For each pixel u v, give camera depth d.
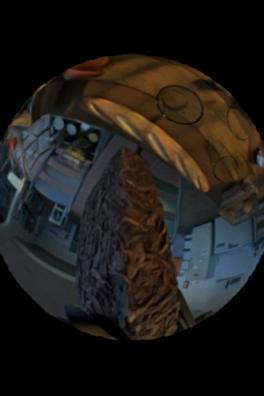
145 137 0.220
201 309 0.813
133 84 0.133
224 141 0.178
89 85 0.130
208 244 1.781
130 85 0.137
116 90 0.153
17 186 0.537
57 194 0.585
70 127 0.447
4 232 1.109
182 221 2.479
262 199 0.310
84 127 0.464
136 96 0.165
